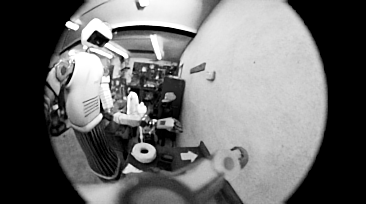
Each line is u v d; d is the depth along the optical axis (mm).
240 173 241
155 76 4724
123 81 3938
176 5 661
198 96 944
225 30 480
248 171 207
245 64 341
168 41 2072
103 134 338
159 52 3082
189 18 983
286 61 115
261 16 134
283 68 137
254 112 281
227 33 462
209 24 774
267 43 181
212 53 706
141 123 453
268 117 208
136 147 452
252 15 186
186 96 1466
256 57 265
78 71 110
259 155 196
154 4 593
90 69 190
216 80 621
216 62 634
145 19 967
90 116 228
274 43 144
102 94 363
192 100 1128
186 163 482
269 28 132
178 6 685
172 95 1329
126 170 269
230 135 401
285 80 136
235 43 397
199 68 959
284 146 104
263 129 220
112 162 339
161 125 481
